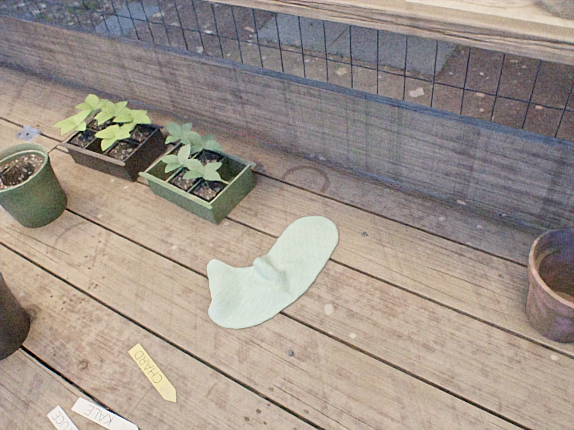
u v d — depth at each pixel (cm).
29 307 68.9
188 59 82.8
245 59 273.2
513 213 68.4
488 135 61.8
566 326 52.6
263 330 62.1
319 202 75.7
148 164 86.1
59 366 62.1
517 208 67.4
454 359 56.5
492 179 66.3
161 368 60.2
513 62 240.6
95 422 56.6
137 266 71.6
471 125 62.3
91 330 65.1
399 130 69.1
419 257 66.7
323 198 76.2
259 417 54.8
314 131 78.6
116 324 65.3
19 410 58.7
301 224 72.8
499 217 72.3
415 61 251.3
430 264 65.7
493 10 33.9
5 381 61.5
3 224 81.1
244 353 60.3
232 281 66.6
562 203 62.9
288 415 54.5
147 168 86.2
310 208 75.1
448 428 51.6
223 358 60.2
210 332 62.8
